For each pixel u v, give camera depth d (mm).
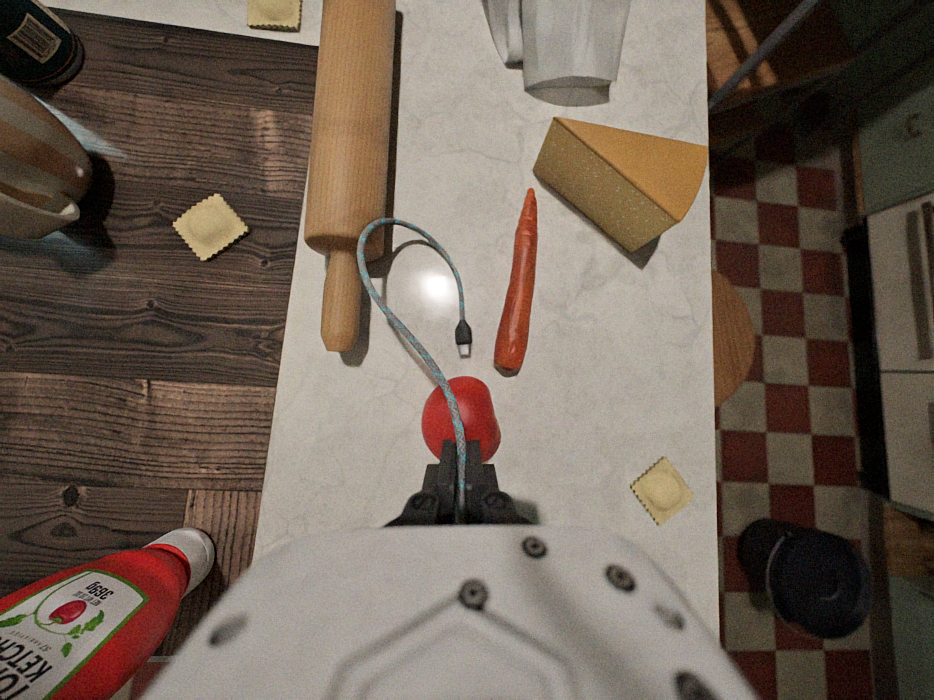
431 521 94
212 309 231
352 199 198
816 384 1173
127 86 244
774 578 906
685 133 287
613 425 250
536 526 75
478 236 258
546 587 58
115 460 215
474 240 257
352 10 210
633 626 52
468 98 271
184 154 242
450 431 179
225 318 231
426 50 273
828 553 911
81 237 229
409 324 245
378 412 235
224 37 256
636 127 283
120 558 174
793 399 1158
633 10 298
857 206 1159
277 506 222
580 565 64
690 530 247
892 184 1067
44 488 209
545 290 258
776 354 1172
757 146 1269
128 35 249
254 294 235
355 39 209
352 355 238
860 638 1079
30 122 185
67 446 213
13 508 206
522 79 278
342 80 203
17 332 218
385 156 226
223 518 217
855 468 1149
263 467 222
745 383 1147
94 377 219
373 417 234
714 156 1245
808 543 915
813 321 1202
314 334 237
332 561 63
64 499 209
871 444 1166
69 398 216
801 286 1215
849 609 905
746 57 728
